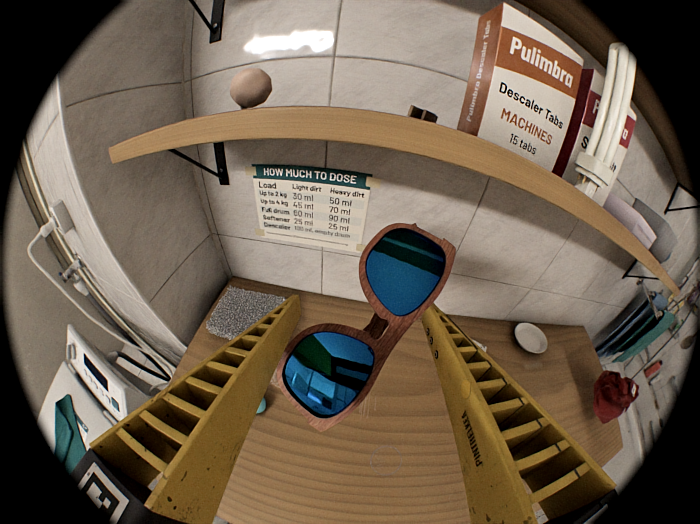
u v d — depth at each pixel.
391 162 0.272
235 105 0.227
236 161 0.291
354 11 0.130
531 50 0.067
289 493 0.178
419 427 0.277
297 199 0.328
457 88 0.184
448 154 0.095
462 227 0.321
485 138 0.135
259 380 0.071
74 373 0.166
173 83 0.170
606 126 0.057
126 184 0.168
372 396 0.318
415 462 0.230
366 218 0.339
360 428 0.274
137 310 0.287
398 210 0.321
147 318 0.298
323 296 0.477
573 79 0.067
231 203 0.348
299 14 0.134
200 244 0.377
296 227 0.366
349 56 0.178
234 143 0.270
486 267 0.367
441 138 0.090
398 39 0.153
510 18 0.053
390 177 0.287
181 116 0.222
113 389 0.185
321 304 0.459
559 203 0.093
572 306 0.401
